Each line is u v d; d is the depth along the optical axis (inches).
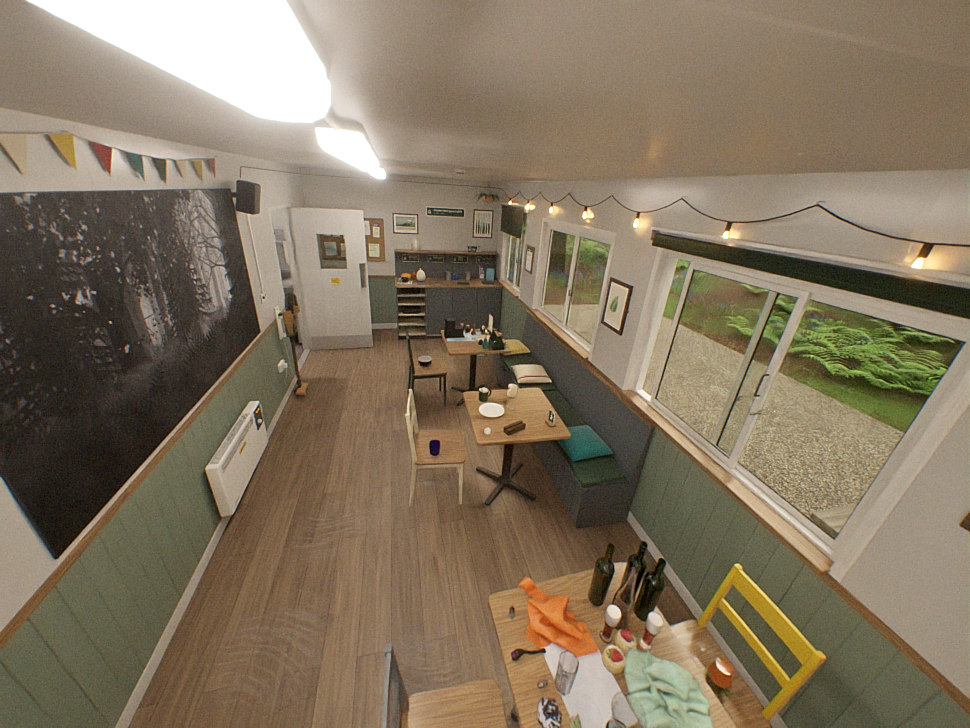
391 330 247.51
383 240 225.99
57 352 53.57
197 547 87.79
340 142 40.70
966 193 43.59
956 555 45.59
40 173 52.64
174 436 80.60
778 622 56.41
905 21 12.18
